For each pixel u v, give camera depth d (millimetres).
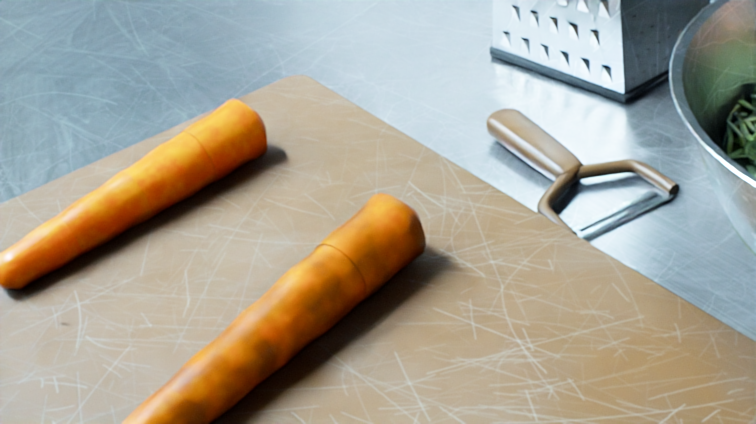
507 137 572
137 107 699
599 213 523
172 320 487
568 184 536
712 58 465
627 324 437
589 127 590
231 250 525
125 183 544
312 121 620
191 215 558
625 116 593
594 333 435
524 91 634
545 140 560
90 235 533
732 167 366
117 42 793
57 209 584
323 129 611
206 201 567
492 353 435
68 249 528
